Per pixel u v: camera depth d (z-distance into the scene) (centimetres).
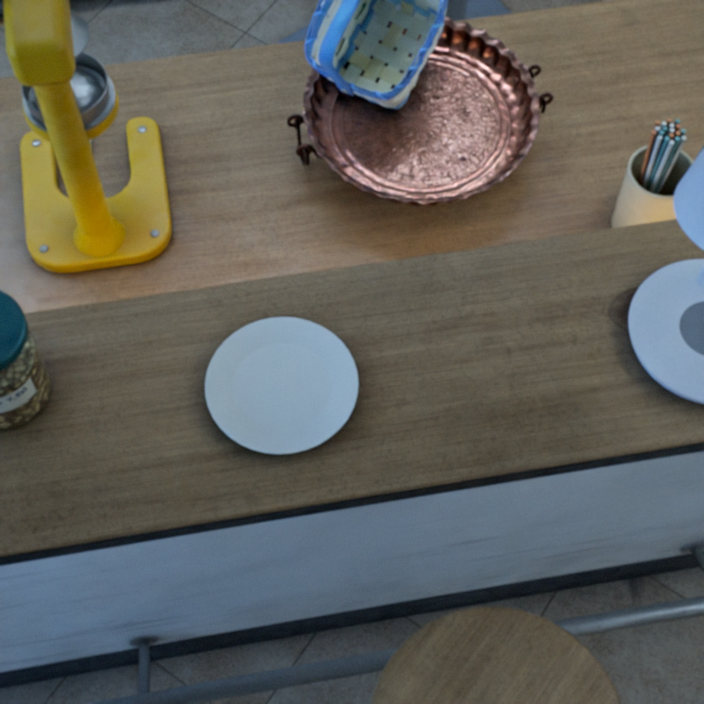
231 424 135.3
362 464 134.6
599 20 185.5
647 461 184.8
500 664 155.7
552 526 203.4
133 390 138.6
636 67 181.2
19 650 210.4
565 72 180.7
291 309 143.8
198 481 133.5
